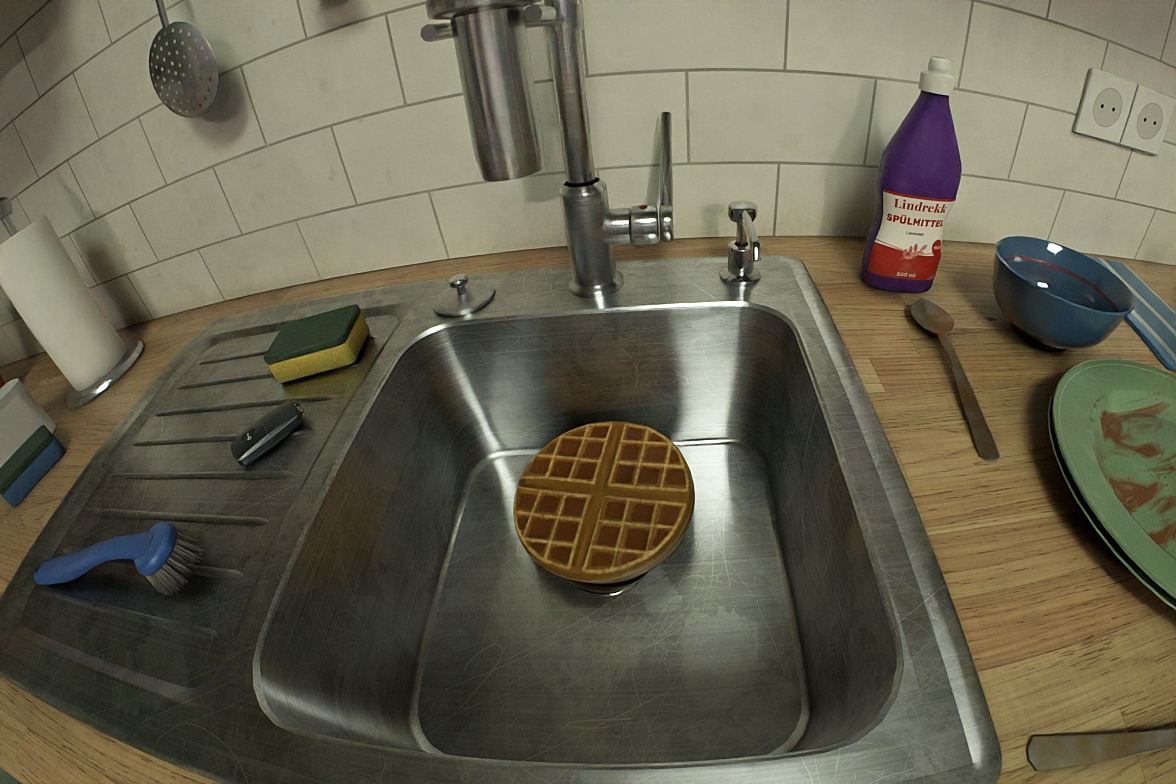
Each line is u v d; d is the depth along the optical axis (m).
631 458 0.477
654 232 0.422
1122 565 0.240
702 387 0.505
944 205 0.395
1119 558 0.221
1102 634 0.211
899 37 0.397
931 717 0.192
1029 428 0.328
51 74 0.237
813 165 0.498
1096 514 0.237
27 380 0.432
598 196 0.396
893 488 0.288
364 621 0.307
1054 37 0.379
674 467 0.464
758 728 0.337
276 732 0.173
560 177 0.490
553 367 0.476
